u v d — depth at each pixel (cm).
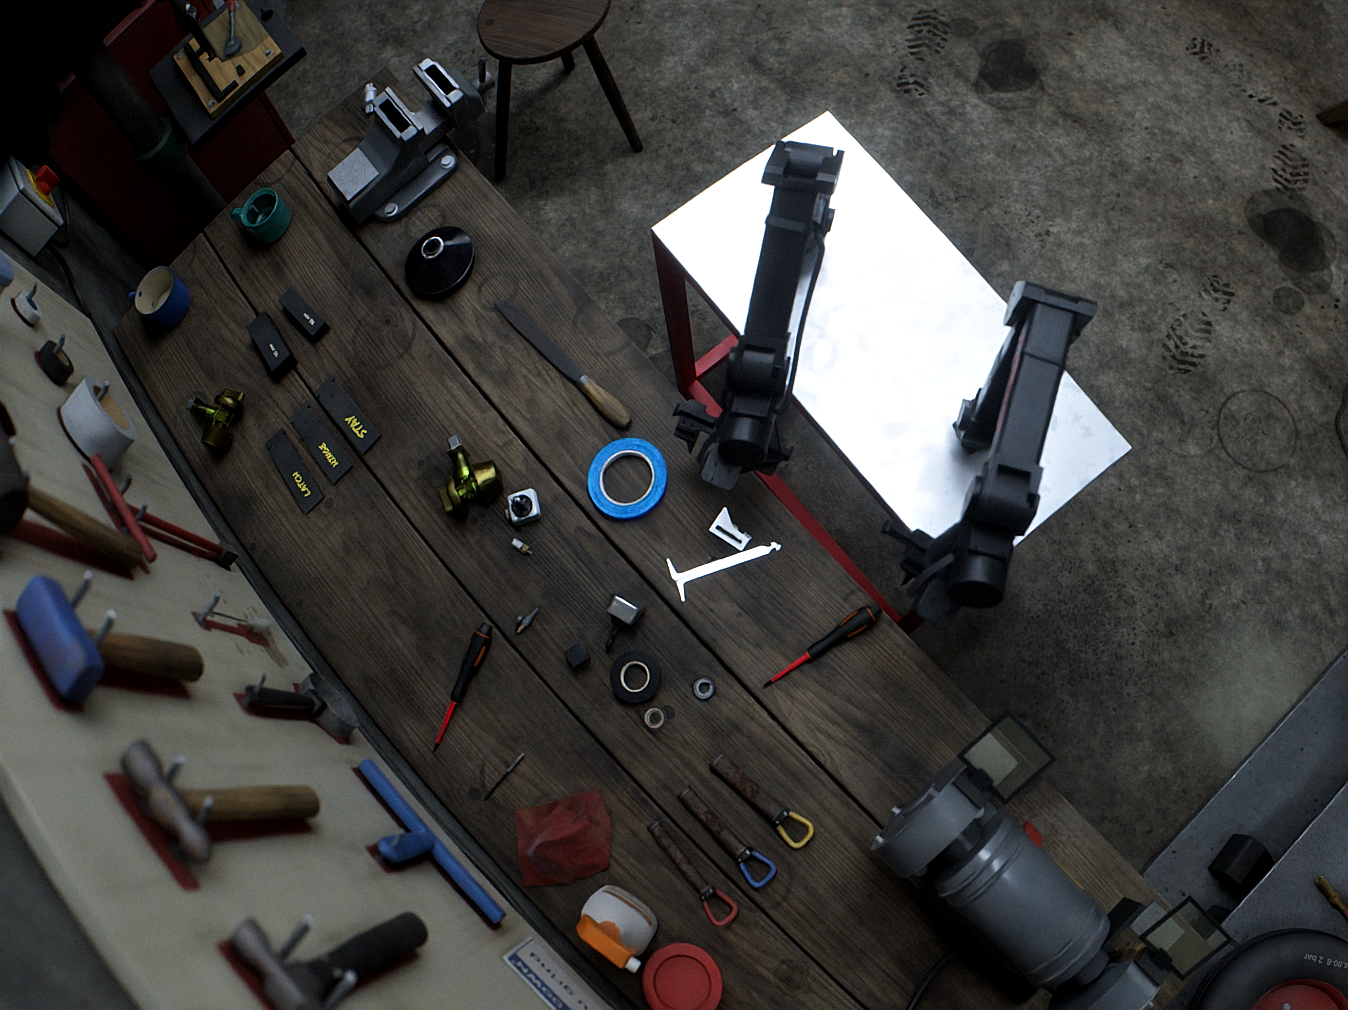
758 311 121.0
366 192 127.2
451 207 139.4
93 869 45.5
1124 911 158.6
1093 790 262.8
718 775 152.7
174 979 47.6
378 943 75.2
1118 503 266.3
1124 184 269.1
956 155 255.9
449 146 138.8
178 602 86.9
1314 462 282.5
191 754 69.8
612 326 148.3
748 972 153.1
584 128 226.9
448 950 96.2
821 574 157.7
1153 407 269.7
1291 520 280.0
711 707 152.6
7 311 71.4
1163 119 273.1
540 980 113.7
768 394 129.5
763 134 241.1
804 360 154.8
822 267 155.6
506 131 203.7
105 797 51.8
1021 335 123.2
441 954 93.6
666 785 150.4
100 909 43.9
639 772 149.2
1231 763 273.3
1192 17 277.0
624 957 123.7
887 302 158.6
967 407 150.2
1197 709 271.0
